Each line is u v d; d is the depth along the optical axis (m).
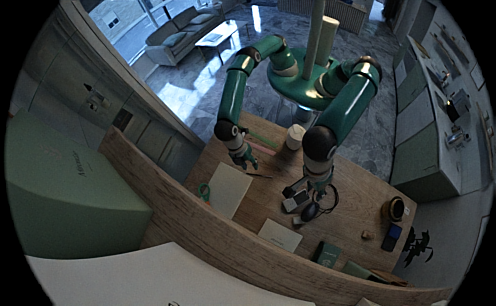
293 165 0.718
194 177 0.764
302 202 0.635
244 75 0.444
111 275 0.053
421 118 0.919
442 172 0.513
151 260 0.104
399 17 1.607
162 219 0.178
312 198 0.656
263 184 0.711
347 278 0.127
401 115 1.392
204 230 0.168
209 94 2.040
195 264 0.139
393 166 1.394
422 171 0.774
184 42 2.026
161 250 0.131
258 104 1.878
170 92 2.194
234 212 0.688
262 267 0.147
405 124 1.258
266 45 0.518
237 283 0.134
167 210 0.181
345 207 0.623
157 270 0.095
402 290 0.087
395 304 0.078
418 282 0.404
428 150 0.742
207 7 2.288
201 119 1.924
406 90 1.293
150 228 0.175
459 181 0.399
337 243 0.577
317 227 0.617
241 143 0.498
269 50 0.538
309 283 0.132
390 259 0.474
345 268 0.508
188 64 2.368
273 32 2.397
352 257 0.538
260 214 0.671
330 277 0.130
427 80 0.748
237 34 2.501
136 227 0.155
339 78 0.612
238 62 0.435
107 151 0.232
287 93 0.780
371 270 0.467
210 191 0.731
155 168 0.205
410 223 0.507
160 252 0.126
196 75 2.222
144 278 0.075
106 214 0.105
